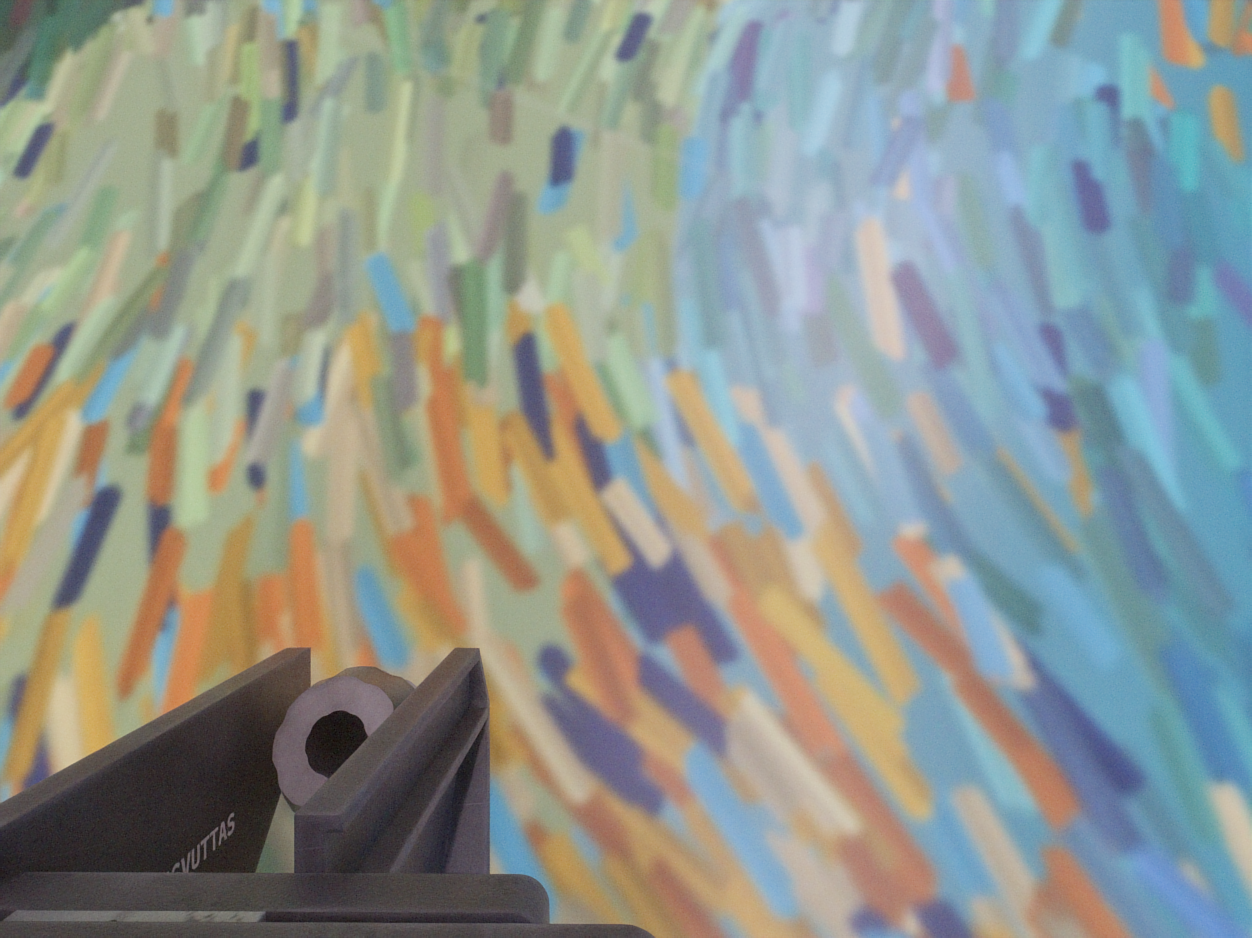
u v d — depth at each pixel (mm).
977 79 215
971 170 204
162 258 217
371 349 200
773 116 216
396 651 171
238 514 186
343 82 236
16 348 210
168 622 178
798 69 222
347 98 233
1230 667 155
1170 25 216
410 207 216
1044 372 181
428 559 178
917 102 214
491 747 162
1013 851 147
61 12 259
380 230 214
